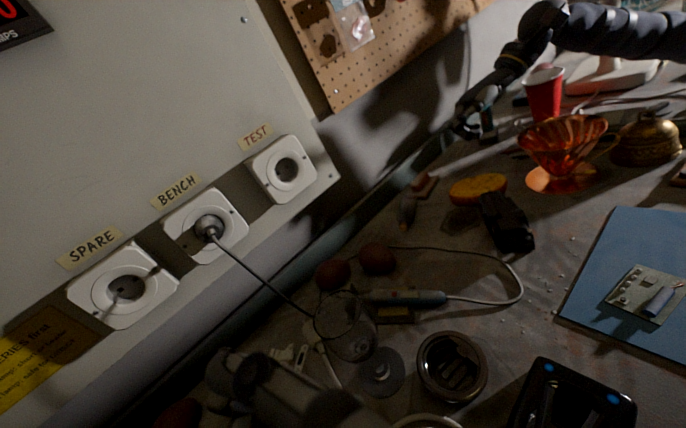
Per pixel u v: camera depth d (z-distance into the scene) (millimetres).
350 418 71
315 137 465
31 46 273
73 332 336
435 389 293
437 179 666
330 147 610
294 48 522
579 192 448
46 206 301
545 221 436
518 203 492
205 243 363
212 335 517
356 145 647
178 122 353
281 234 586
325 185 495
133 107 325
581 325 306
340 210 660
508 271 399
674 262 309
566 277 354
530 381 269
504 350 323
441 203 597
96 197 323
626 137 430
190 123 360
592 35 457
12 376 314
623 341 278
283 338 505
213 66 362
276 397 85
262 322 564
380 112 667
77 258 324
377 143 681
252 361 99
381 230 623
